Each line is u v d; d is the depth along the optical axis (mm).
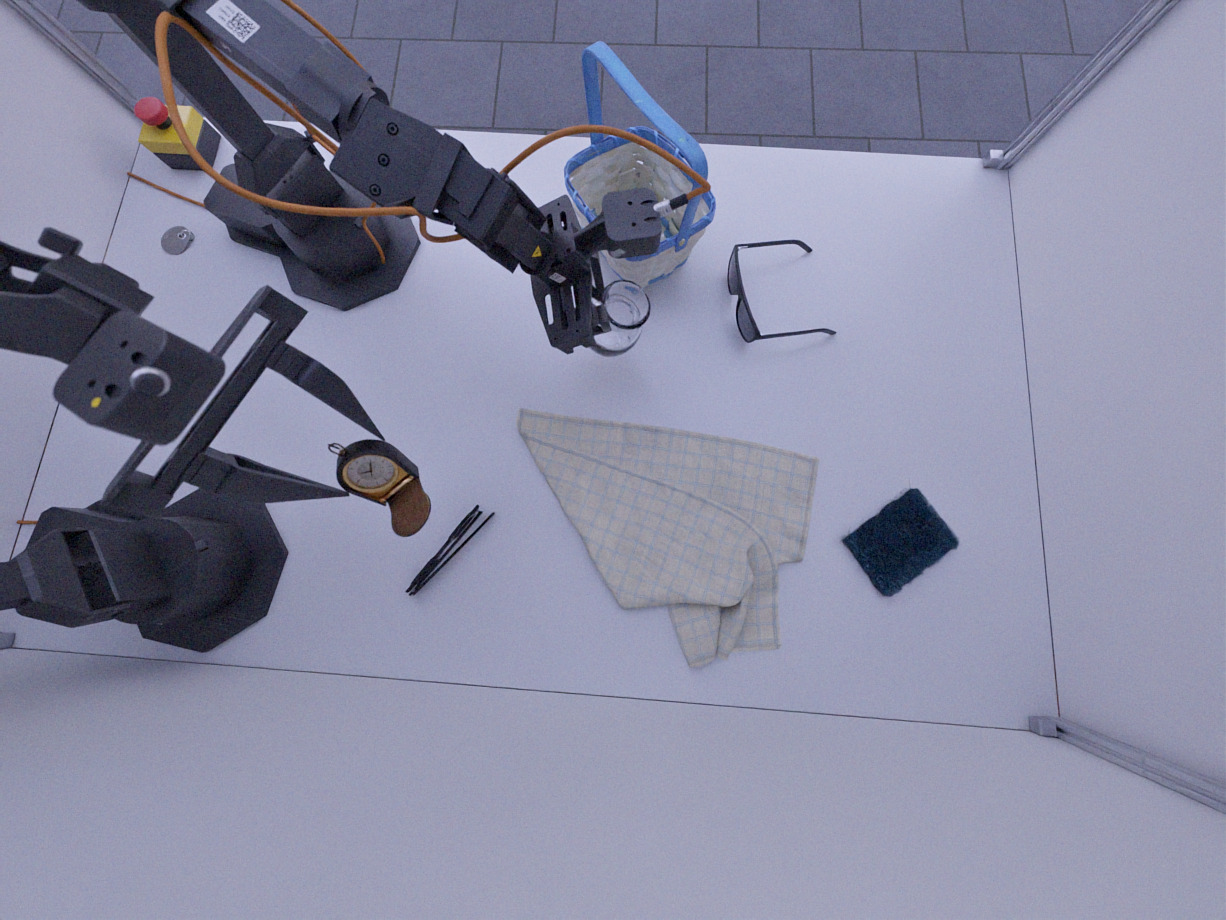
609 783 379
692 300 692
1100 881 302
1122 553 520
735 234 712
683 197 376
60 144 654
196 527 570
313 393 302
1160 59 517
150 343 190
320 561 626
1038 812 383
